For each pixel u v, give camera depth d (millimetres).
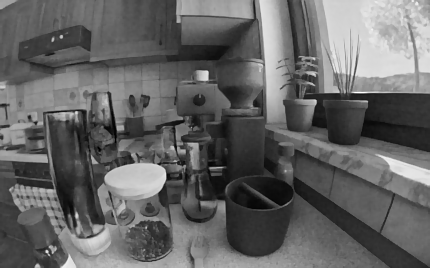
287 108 493
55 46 794
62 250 141
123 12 970
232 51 1006
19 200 675
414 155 180
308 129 474
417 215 118
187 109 598
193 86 593
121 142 1045
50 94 1216
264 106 672
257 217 221
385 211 179
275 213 218
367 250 178
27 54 751
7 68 823
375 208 201
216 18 646
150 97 1383
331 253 204
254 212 221
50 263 116
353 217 245
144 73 1352
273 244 231
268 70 638
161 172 256
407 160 171
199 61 1411
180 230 314
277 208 218
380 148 250
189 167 334
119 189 202
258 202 266
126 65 1318
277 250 242
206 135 344
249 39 737
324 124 515
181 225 331
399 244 133
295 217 326
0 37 755
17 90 1125
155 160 759
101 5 931
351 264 166
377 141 299
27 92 1157
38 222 118
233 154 413
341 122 301
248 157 416
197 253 246
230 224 257
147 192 215
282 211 221
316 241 242
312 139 377
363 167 208
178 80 1403
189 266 222
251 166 420
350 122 288
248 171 421
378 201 197
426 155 164
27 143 768
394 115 252
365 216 219
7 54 805
